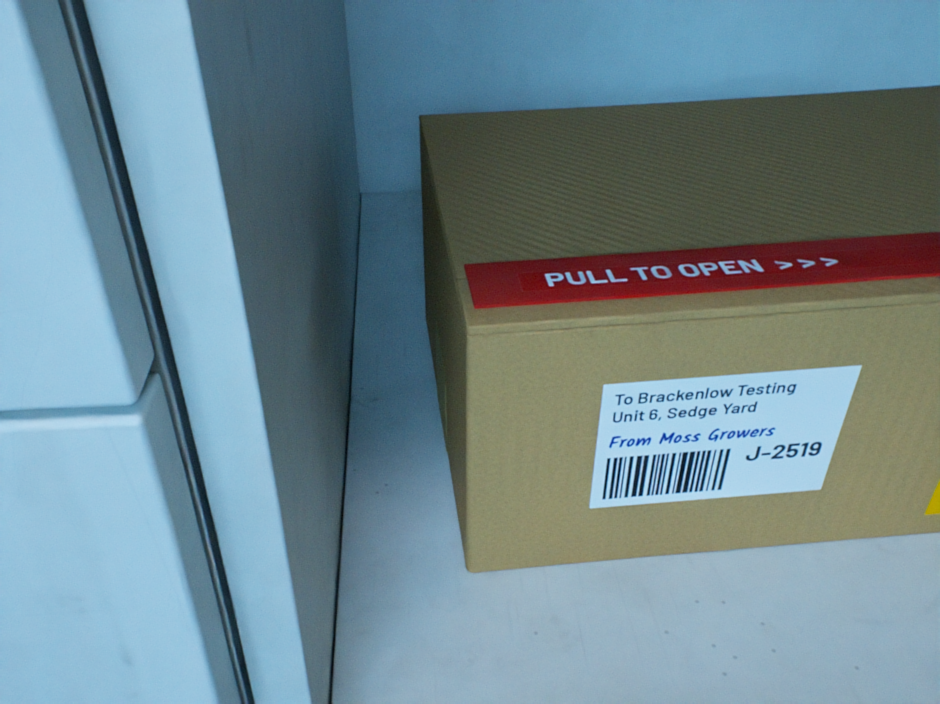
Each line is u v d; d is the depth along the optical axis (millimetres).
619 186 400
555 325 310
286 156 279
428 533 402
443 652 351
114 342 176
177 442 218
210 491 229
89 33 167
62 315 171
